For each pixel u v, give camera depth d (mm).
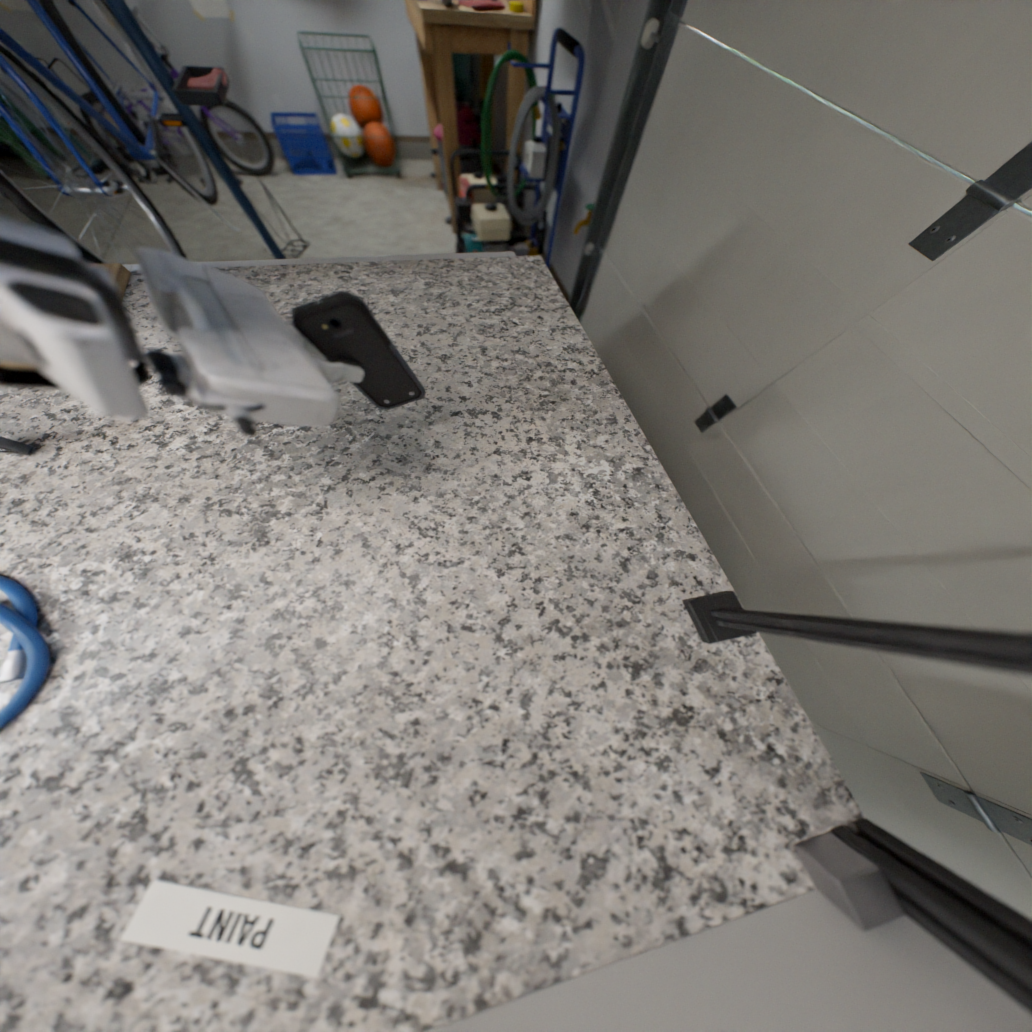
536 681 298
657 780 271
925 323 481
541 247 1754
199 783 252
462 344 490
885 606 615
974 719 531
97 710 268
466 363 473
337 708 279
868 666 670
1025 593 450
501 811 256
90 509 342
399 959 219
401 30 2031
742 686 307
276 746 265
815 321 615
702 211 793
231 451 383
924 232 459
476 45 1459
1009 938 179
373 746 269
